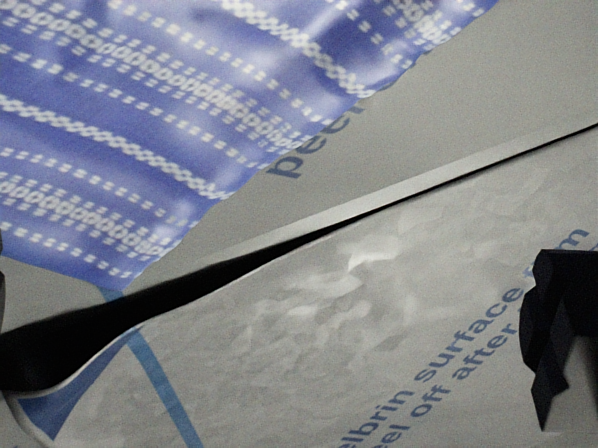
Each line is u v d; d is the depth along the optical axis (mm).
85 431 376
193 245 332
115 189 266
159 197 274
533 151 373
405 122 324
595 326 122
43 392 328
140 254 284
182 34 231
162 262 332
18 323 326
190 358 377
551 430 130
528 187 387
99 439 386
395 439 485
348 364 422
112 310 341
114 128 249
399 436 485
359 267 380
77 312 334
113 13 215
